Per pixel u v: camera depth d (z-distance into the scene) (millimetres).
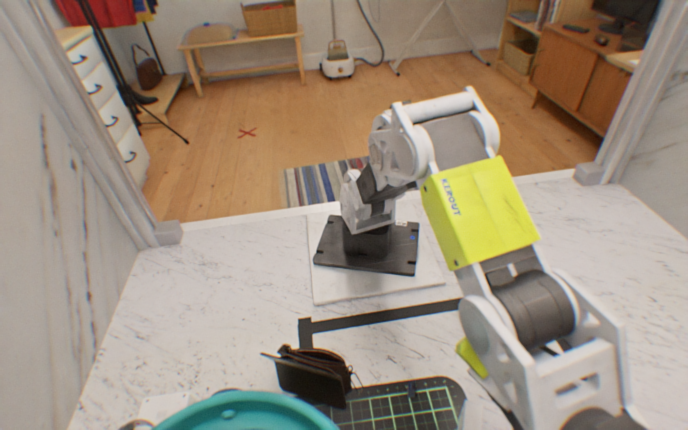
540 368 244
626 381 251
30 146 482
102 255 602
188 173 2349
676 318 534
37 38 472
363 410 467
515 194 296
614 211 712
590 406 251
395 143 326
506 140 2380
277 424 314
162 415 462
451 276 621
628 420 224
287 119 2834
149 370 531
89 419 485
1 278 413
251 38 3035
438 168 299
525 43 3117
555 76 2336
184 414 298
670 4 579
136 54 3366
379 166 383
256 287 633
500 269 281
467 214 285
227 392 310
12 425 401
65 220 528
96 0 2450
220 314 596
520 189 783
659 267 605
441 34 3603
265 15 2930
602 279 595
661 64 614
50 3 2440
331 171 2246
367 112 2829
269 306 601
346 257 646
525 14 2892
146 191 2229
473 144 310
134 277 670
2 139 440
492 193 294
